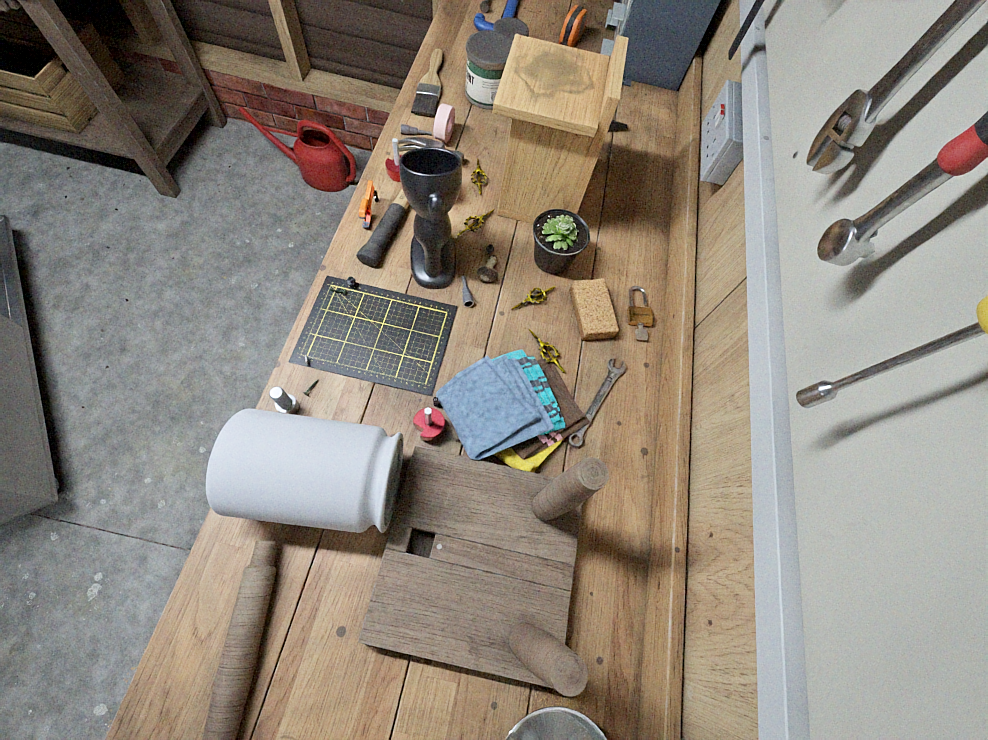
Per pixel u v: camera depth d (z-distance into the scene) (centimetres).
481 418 71.9
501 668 59.4
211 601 62.1
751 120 69.9
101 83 152.5
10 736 122.0
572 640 64.5
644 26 104.9
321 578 64.5
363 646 61.8
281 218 197.7
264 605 60.2
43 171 195.3
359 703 59.2
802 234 49.6
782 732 37.4
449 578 63.0
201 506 149.0
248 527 66.2
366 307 82.2
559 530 67.0
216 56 194.4
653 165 104.4
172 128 186.4
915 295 34.1
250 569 60.8
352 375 76.8
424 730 58.8
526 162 81.1
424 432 71.4
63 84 169.7
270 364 170.7
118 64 197.2
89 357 165.1
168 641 59.9
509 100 71.5
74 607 134.8
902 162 38.2
